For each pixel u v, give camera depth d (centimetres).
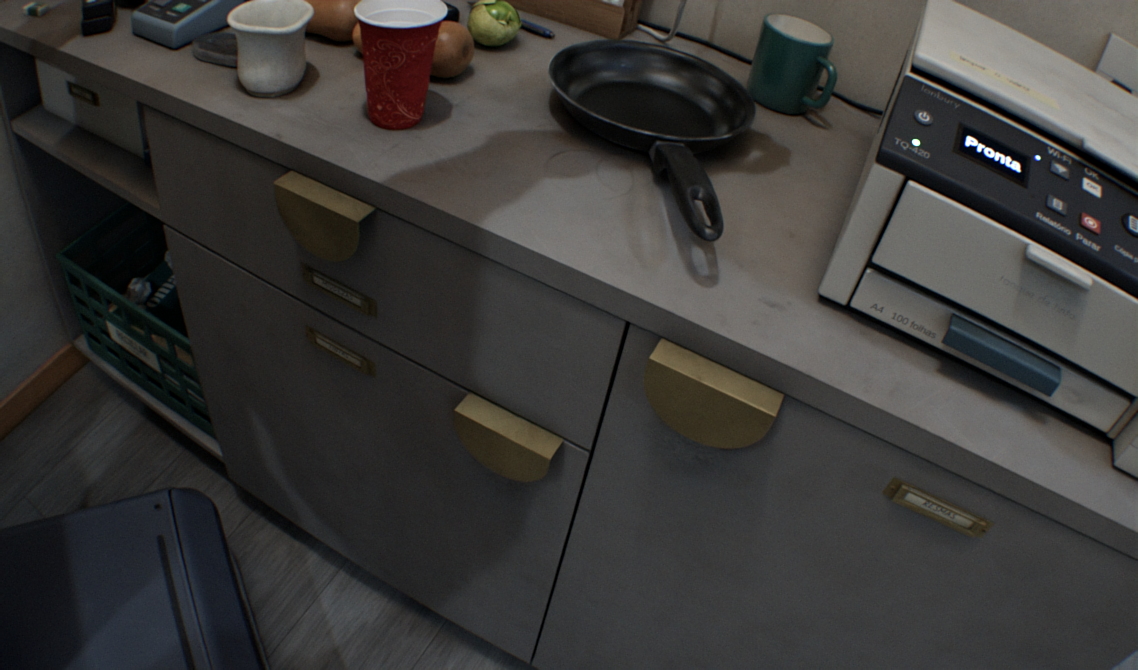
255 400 94.1
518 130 69.9
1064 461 50.5
